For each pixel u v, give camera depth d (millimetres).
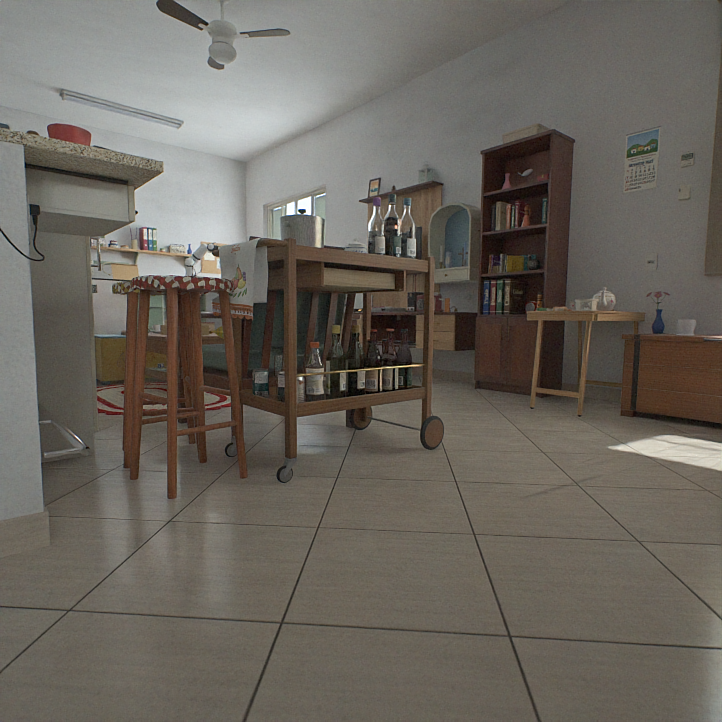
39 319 1853
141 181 1428
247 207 7314
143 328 1656
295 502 1513
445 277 4258
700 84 2967
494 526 1352
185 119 5714
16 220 1131
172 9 3170
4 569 1102
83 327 1951
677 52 3048
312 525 1348
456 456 2031
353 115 5387
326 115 5565
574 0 3507
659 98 3137
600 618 941
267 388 1948
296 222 1722
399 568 1121
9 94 5103
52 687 754
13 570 1098
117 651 836
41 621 916
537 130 3499
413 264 2009
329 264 1818
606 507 1495
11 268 1132
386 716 705
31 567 1111
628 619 938
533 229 3575
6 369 1141
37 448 1194
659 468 1892
